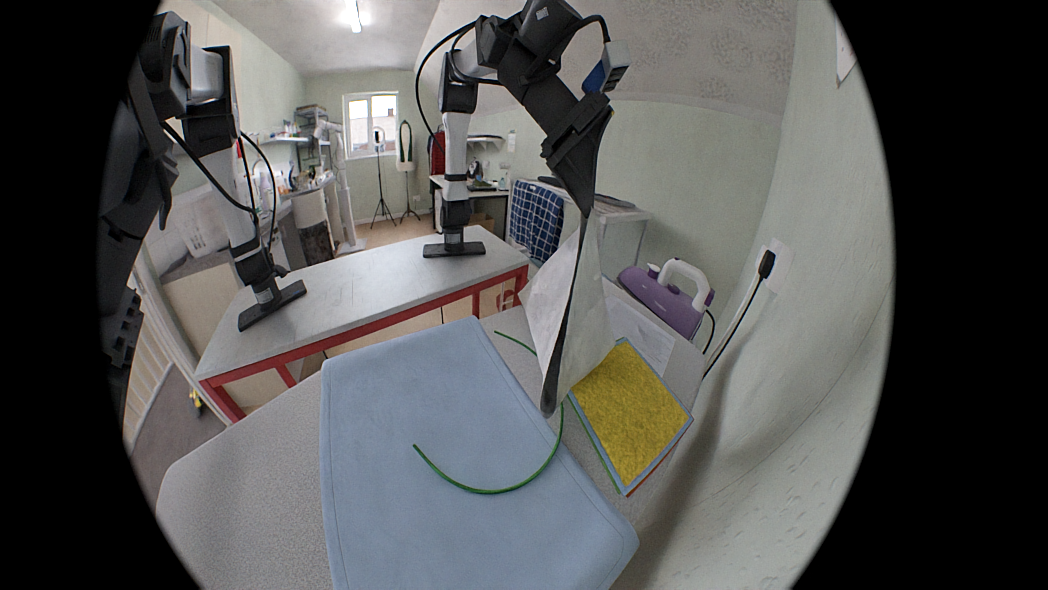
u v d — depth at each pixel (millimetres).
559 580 91
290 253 1255
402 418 222
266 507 78
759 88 290
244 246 222
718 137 554
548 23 142
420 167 3565
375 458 174
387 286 452
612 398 255
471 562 108
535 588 88
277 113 1326
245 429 126
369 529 112
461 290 501
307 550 70
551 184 1166
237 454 96
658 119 808
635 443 195
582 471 180
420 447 197
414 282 476
